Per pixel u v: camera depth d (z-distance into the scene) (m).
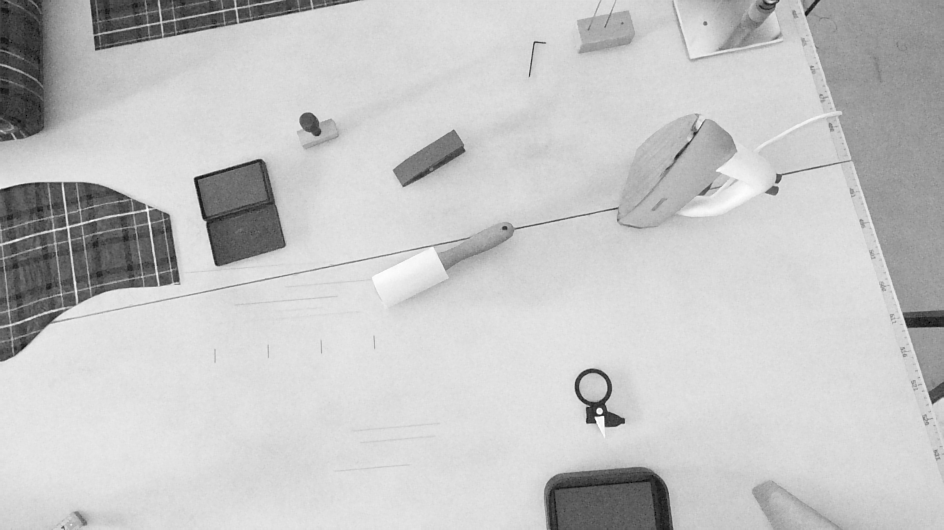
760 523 0.751
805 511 0.742
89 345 0.792
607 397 0.771
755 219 0.818
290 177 0.831
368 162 0.834
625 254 0.811
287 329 0.795
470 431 0.771
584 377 0.783
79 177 0.832
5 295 0.802
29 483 0.762
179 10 0.874
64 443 0.770
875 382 0.780
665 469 0.762
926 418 0.771
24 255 0.812
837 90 1.805
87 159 0.837
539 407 0.776
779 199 0.823
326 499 0.757
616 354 0.788
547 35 0.867
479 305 0.799
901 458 0.763
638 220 0.776
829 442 0.767
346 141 0.840
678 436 0.769
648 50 0.862
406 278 0.754
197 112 0.848
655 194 0.683
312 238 0.816
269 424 0.774
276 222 0.817
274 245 0.812
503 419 0.774
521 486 0.759
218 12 0.873
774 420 0.772
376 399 0.779
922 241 1.724
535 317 0.796
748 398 0.777
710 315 0.796
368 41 0.866
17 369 0.787
